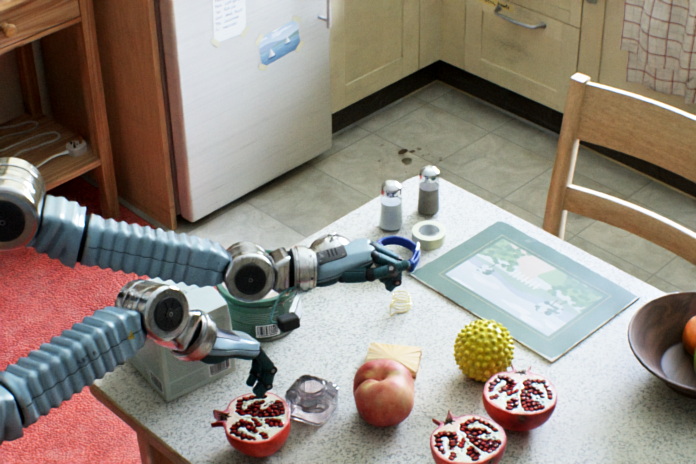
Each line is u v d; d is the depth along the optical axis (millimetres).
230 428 1618
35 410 1348
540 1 3433
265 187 3513
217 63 3129
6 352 2960
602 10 3284
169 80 3084
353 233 2057
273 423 1622
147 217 3408
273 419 1627
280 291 1628
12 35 2882
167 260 1592
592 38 3352
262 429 1615
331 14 3399
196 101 3132
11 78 3460
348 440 1670
